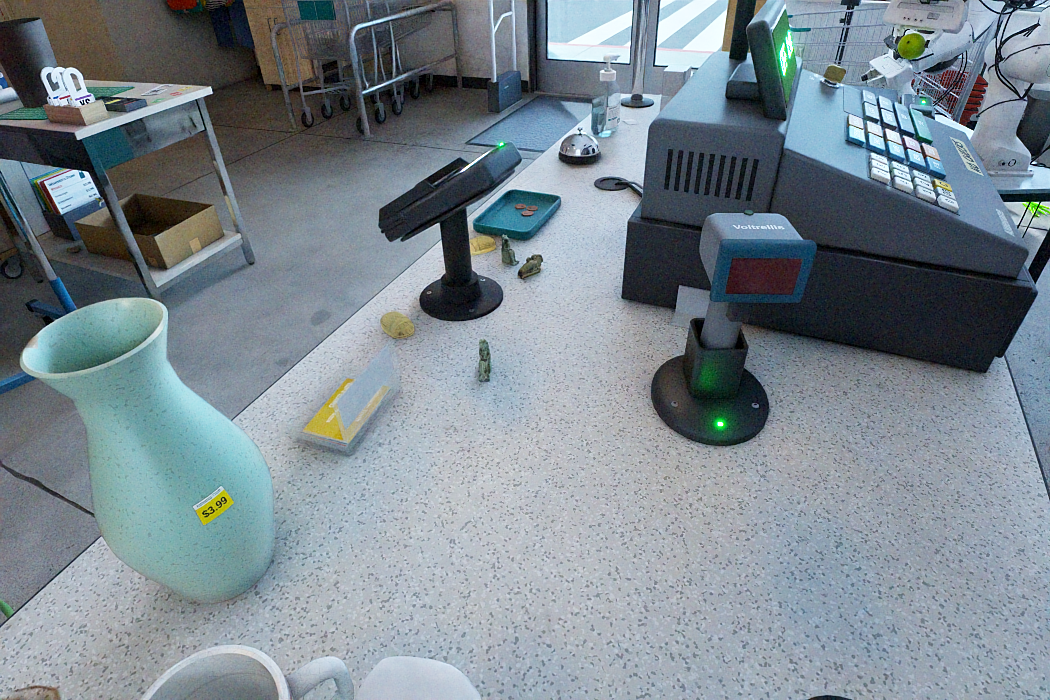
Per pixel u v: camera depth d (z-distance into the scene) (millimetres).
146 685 388
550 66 4978
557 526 484
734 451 542
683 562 453
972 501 484
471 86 5330
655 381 608
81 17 4759
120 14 4768
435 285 786
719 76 754
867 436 549
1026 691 362
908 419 565
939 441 540
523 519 491
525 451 552
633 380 627
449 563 460
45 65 2141
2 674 393
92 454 349
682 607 423
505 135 4170
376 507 505
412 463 544
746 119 601
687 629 410
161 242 2356
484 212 945
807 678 379
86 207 2688
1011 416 562
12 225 2552
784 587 432
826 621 409
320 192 3463
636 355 661
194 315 2437
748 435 547
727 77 749
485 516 494
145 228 2745
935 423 559
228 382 2075
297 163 3893
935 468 515
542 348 677
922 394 592
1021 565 434
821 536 465
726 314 507
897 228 573
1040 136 3558
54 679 391
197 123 2337
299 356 2183
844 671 381
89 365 354
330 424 579
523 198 1011
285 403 617
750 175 603
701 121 599
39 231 2771
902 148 654
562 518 490
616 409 592
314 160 3925
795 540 464
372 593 441
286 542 479
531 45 4944
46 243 2678
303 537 483
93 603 438
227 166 3914
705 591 433
